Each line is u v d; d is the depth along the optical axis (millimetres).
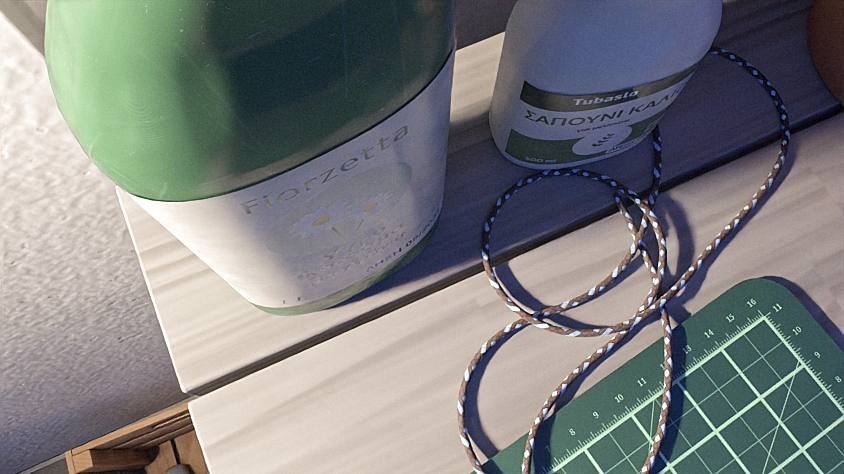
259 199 167
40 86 338
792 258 305
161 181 148
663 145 323
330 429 283
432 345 294
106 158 143
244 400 287
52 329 619
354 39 137
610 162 320
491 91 333
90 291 580
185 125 134
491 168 320
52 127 370
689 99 331
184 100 130
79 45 124
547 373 289
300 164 161
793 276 302
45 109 355
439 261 305
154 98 129
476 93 333
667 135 324
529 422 283
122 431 891
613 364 290
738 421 279
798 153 322
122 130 135
